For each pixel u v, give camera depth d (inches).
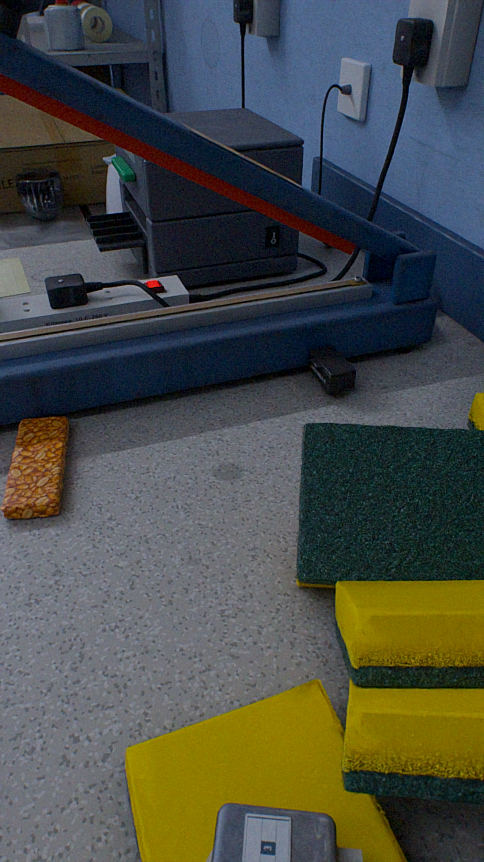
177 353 23.01
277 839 9.89
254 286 32.03
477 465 16.86
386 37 31.10
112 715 14.24
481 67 25.50
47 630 16.03
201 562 17.81
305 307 25.23
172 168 20.48
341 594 14.66
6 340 22.05
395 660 11.41
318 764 12.07
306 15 38.23
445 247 28.88
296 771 11.96
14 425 22.98
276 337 24.11
